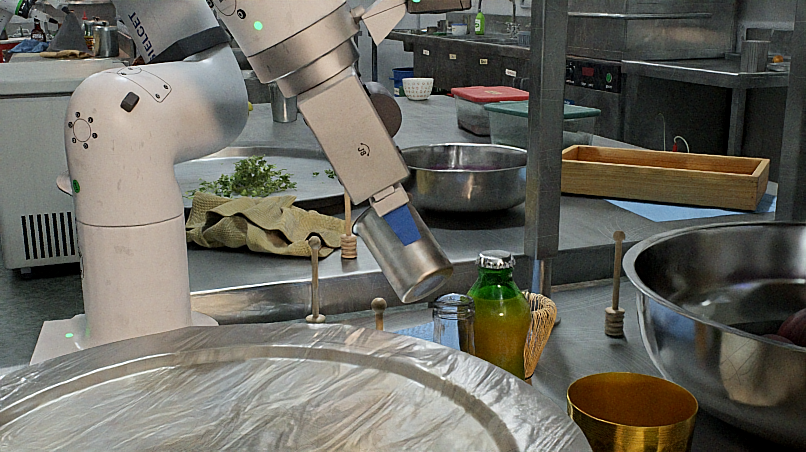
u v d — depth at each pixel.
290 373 0.476
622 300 1.043
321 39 0.577
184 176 1.540
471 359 0.478
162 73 0.681
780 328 0.826
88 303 0.684
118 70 0.659
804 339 0.799
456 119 2.208
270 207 1.149
